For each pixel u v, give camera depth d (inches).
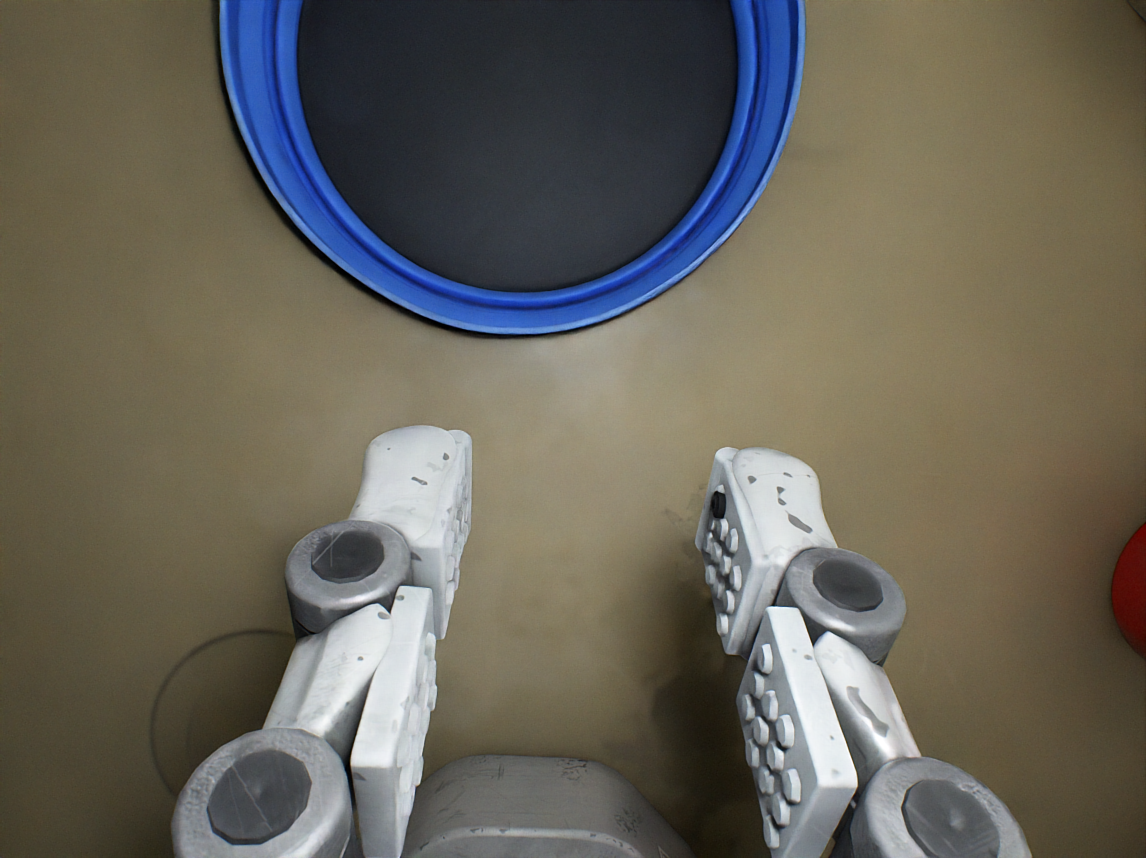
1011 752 12.30
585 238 10.92
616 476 11.51
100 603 11.43
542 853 10.18
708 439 11.49
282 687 2.99
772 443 11.54
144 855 11.93
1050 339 11.51
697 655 11.90
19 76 10.51
